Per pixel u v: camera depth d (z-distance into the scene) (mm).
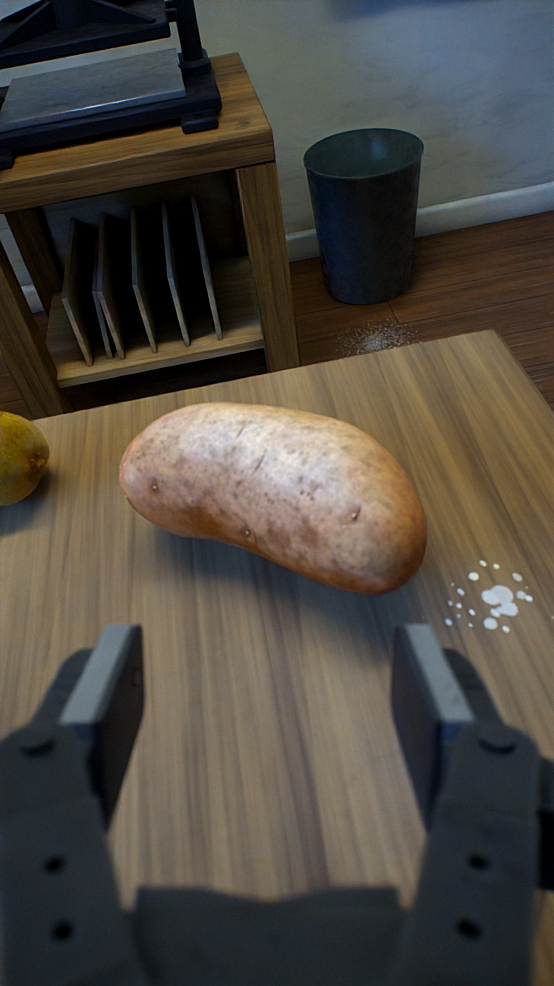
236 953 73
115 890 74
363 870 215
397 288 1965
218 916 78
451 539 297
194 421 279
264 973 71
